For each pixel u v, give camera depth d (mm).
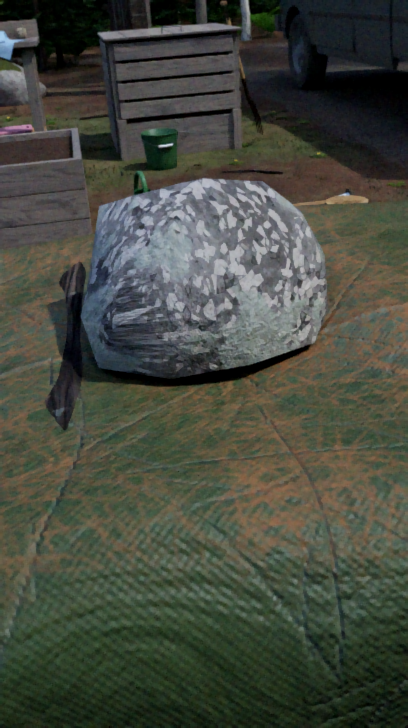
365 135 5528
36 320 460
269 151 5246
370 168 4585
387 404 337
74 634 244
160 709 253
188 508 267
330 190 4172
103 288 378
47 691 243
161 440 320
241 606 253
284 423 332
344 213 592
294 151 5168
